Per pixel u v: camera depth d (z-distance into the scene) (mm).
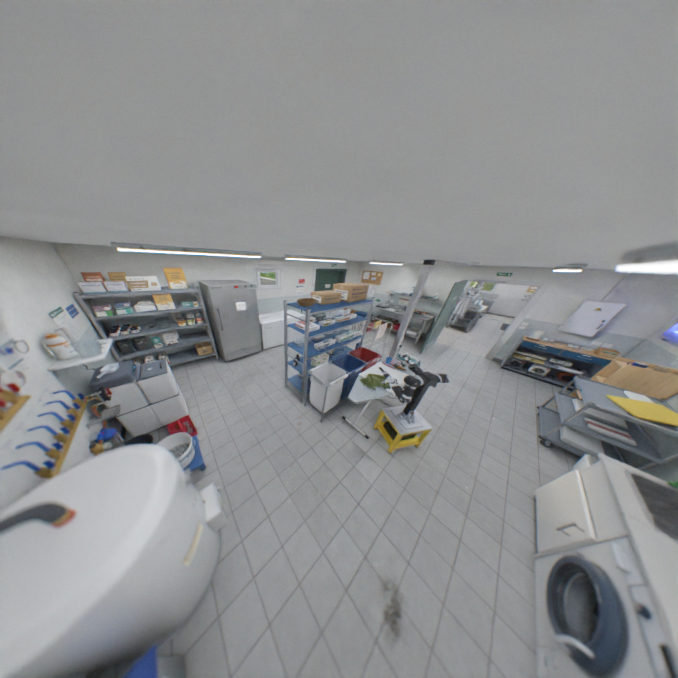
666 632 601
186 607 861
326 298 1989
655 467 1542
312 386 2102
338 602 1003
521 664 866
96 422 1366
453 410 2394
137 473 700
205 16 59
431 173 152
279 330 3724
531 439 2031
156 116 103
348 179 170
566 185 162
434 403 2502
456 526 1320
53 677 485
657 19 55
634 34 59
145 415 1780
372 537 1248
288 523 1296
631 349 2565
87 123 111
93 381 1435
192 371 2954
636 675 622
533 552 1214
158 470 717
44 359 1219
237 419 2113
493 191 181
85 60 75
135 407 1688
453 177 157
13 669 382
